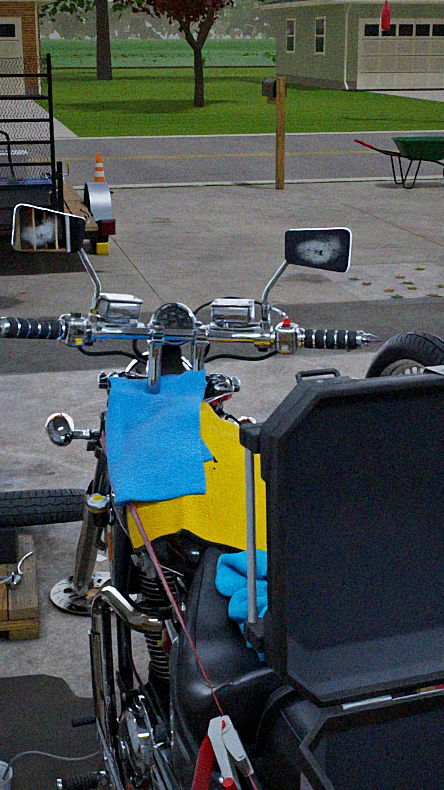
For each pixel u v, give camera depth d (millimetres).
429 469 1357
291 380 6222
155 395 2359
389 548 1363
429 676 1347
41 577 3965
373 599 1371
